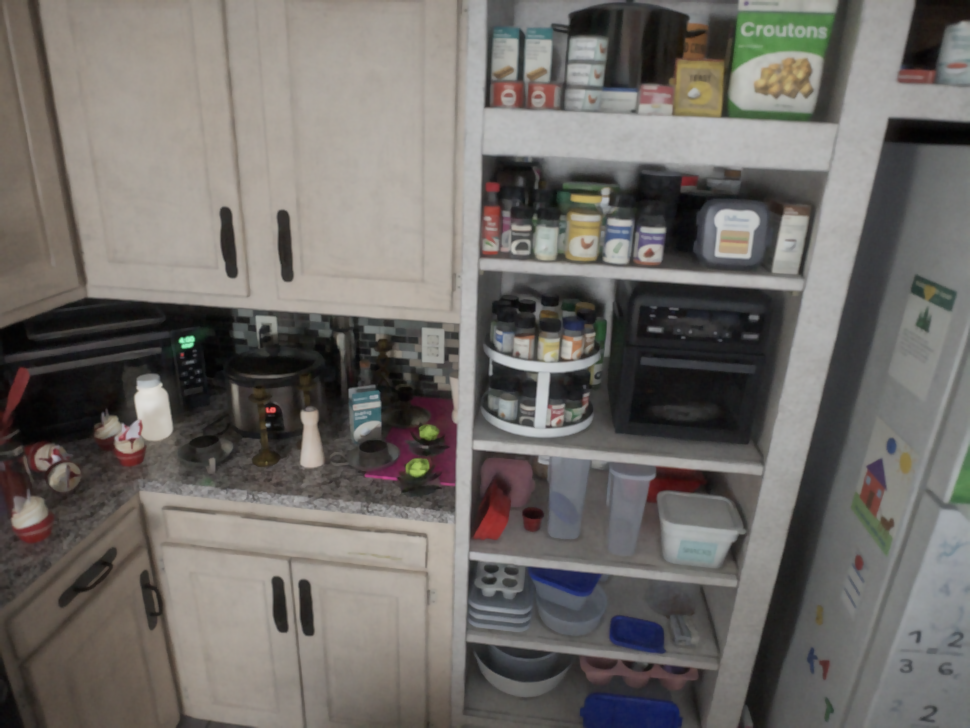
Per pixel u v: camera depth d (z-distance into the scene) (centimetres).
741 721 170.6
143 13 145.2
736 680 155.1
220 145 153.8
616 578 182.1
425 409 194.1
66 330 170.9
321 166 152.9
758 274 121.9
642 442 142.2
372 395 173.5
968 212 102.9
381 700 171.6
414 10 138.7
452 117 145.4
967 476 101.4
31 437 162.9
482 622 159.9
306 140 151.1
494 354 138.7
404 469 163.1
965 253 102.9
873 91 107.5
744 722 168.9
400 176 151.5
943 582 108.7
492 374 148.5
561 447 138.5
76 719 139.8
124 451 157.2
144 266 167.4
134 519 155.0
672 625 161.8
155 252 165.7
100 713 147.1
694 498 153.3
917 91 106.7
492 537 153.4
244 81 149.8
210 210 160.5
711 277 121.8
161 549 161.9
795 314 123.9
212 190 158.0
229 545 159.2
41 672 127.8
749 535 140.5
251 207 160.4
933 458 109.4
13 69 143.7
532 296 190.6
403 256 158.3
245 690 176.5
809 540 154.1
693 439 140.7
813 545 151.7
